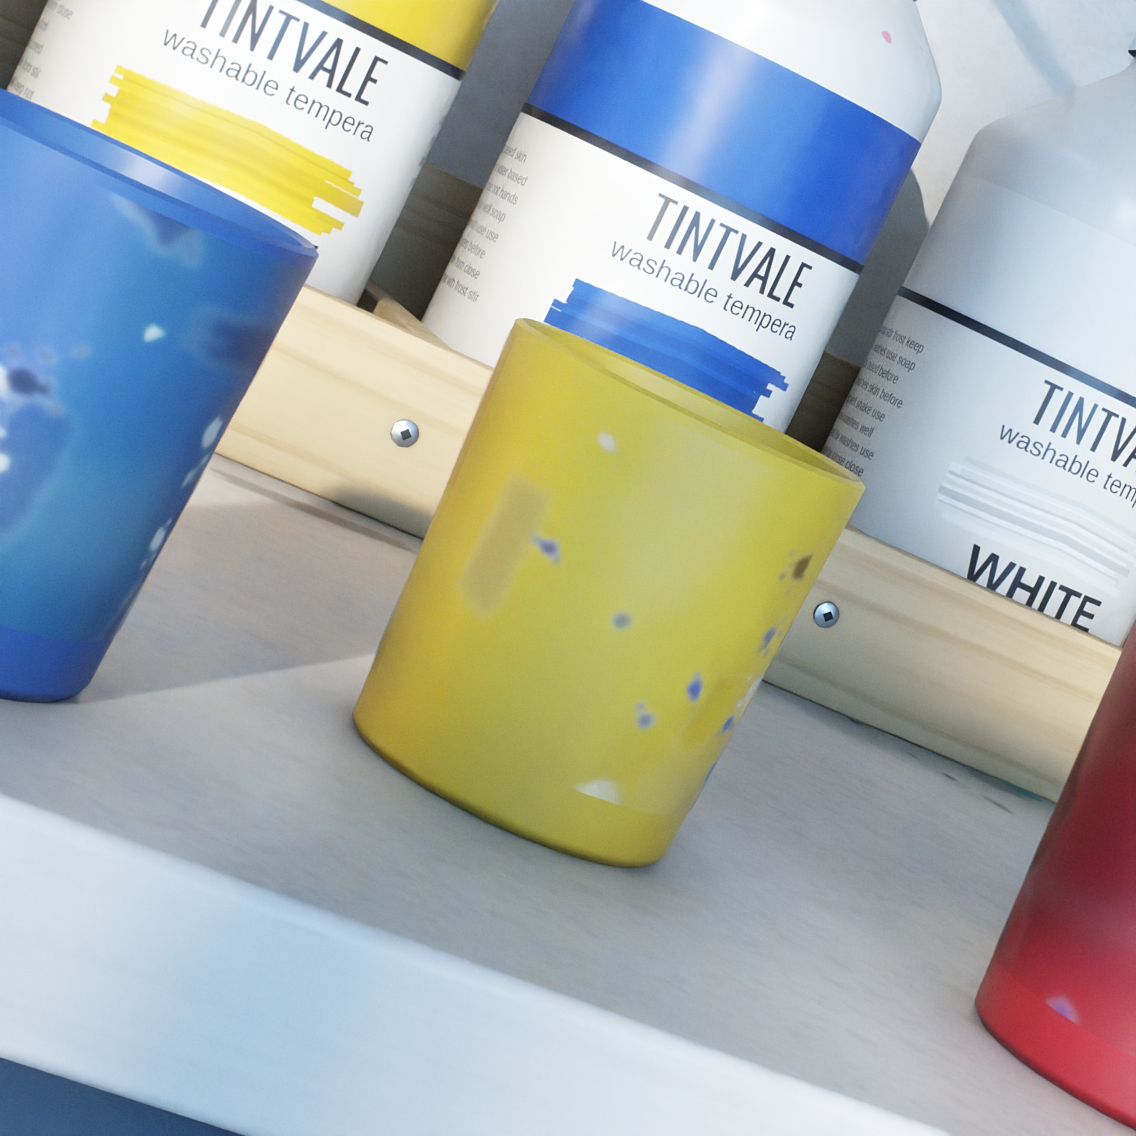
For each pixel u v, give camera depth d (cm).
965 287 87.5
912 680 84.1
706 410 56.6
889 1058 47.8
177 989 40.3
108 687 47.4
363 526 76.0
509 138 85.2
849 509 52.5
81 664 44.7
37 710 44.1
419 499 78.2
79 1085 43.4
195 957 40.3
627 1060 42.8
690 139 80.8
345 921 41.1
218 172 76.2
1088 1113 50.6
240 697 51.0
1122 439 86.4
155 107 76.0
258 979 40.7
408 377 77.5
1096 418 86.1
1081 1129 49.2
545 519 50.3
